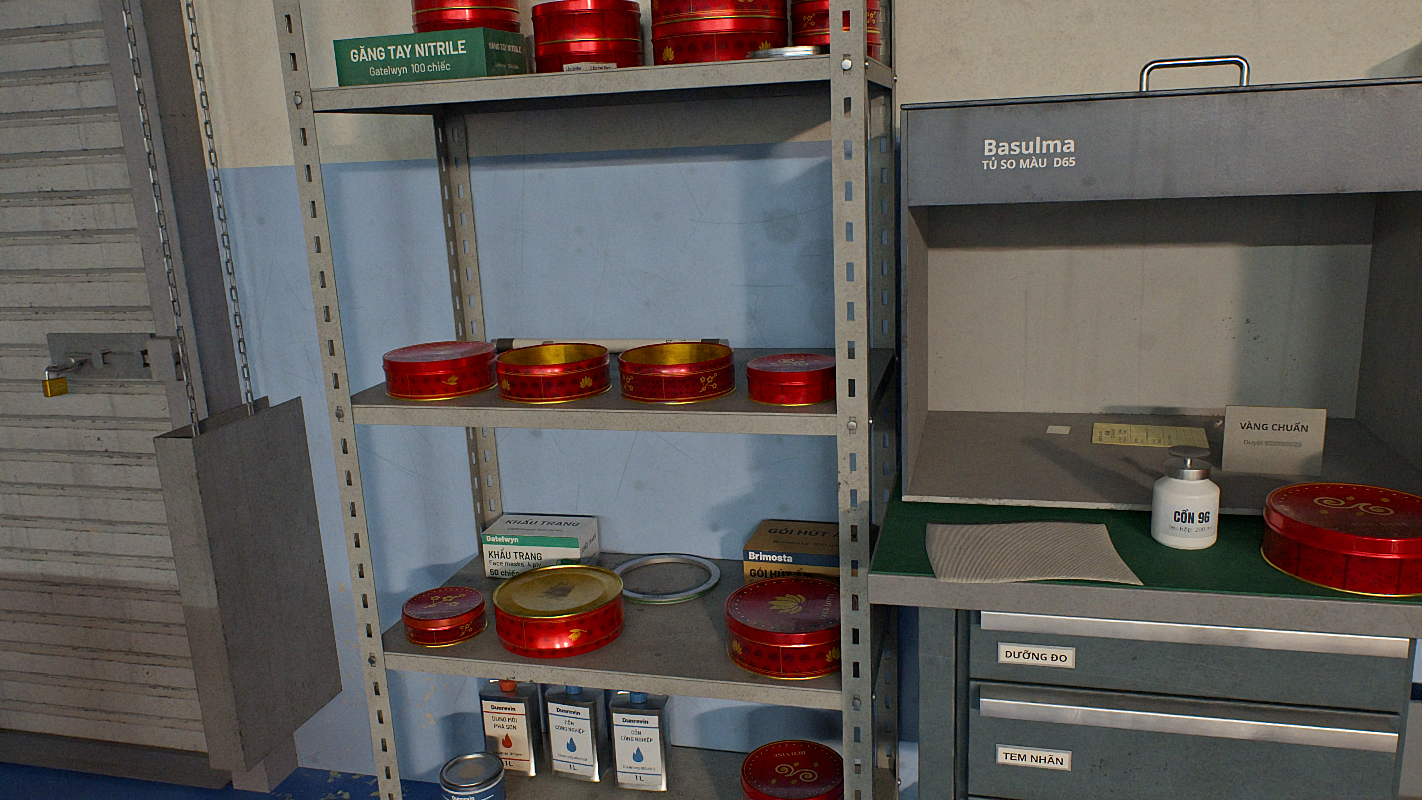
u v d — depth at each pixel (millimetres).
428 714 2236
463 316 1980
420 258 1986
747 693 1521
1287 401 1550
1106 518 1238
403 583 2172
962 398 1668
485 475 2053
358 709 2280
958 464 1410
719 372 1496
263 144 2012
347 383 1562
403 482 2114
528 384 1515
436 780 2273
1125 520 1229
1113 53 1612
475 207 1934
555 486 2030
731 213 1818
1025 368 1633
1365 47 1528
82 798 2279
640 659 1602
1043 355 1621
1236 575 1068
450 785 1791
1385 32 1518
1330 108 1089
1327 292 1503
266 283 2083
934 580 1102
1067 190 1171
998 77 1660
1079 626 1096
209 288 2069
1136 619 1059
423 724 2246
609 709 2120
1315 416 1283
